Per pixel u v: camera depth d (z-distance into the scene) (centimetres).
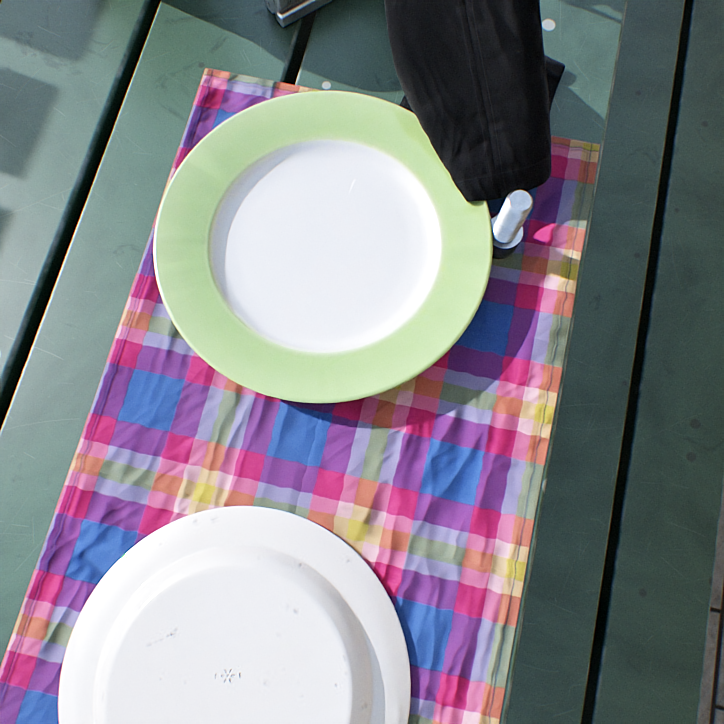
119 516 40.2
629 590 66.4
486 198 42.4
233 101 47.2
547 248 44.2
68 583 39.3
